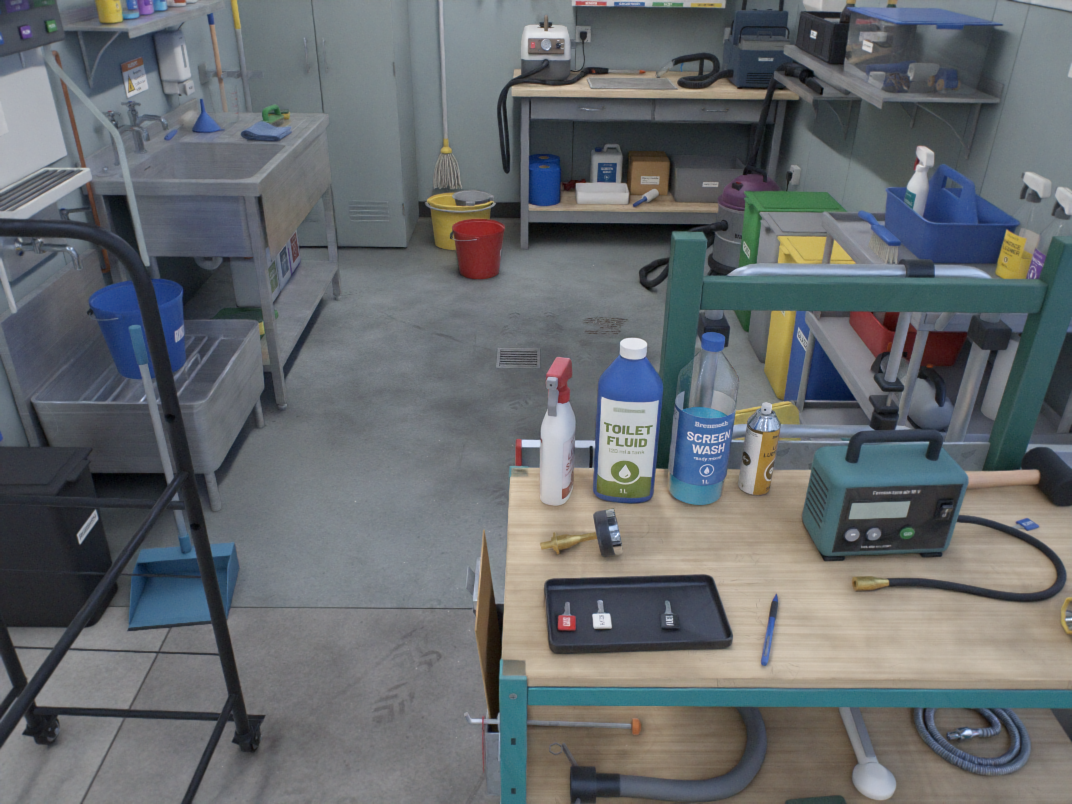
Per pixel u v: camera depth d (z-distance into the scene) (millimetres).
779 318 3497
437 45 5088
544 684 1096
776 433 1380
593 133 5338
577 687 1100
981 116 2769
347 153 4776
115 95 3202
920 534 1270
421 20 5021
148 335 1478
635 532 1346
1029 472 1438
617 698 1107
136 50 3368
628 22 5032
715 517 1383
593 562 1283
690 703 1112
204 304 3805
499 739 1194
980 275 1431
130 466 2721
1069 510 1411
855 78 2953
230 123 3792
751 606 1206
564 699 1107
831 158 4158
